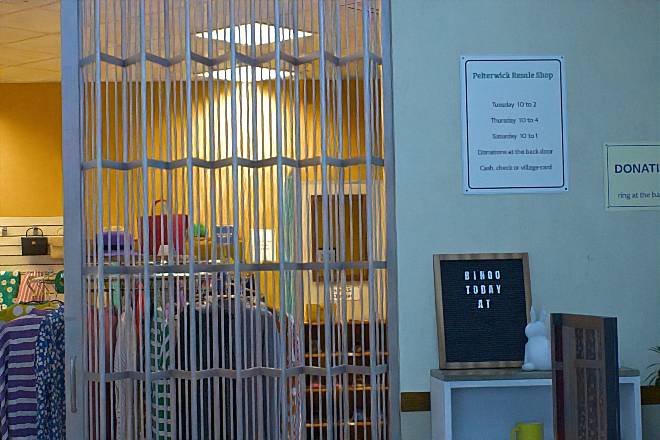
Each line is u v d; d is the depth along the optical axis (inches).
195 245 437.79
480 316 169.80
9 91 435.36
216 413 170.88
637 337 173.38
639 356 173.29
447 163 172.46
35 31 350.00
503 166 172.83
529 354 163.20
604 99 174.40
